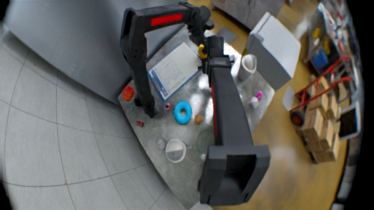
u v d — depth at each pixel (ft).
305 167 2.670
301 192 2.358
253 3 3.601
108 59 1.642
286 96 3.922
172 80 2.051
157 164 1.717
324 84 2.343
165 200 1.784
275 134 3.691
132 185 1.399
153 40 2.155
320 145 1.931
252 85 1.732
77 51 1.111
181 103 1.808
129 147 2.102
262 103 1.610
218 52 1.014
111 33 1.407
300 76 3.898
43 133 0.524
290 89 3.931
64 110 0.978
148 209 1.272
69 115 1.037
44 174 0.359
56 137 0.681
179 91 1.983
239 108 0.517
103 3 1.024
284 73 1.812
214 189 0.397
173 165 1.667
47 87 0.782
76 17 0.842
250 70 1.436
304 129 2.795
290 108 3.721
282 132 3.604
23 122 0.301
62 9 0.623
